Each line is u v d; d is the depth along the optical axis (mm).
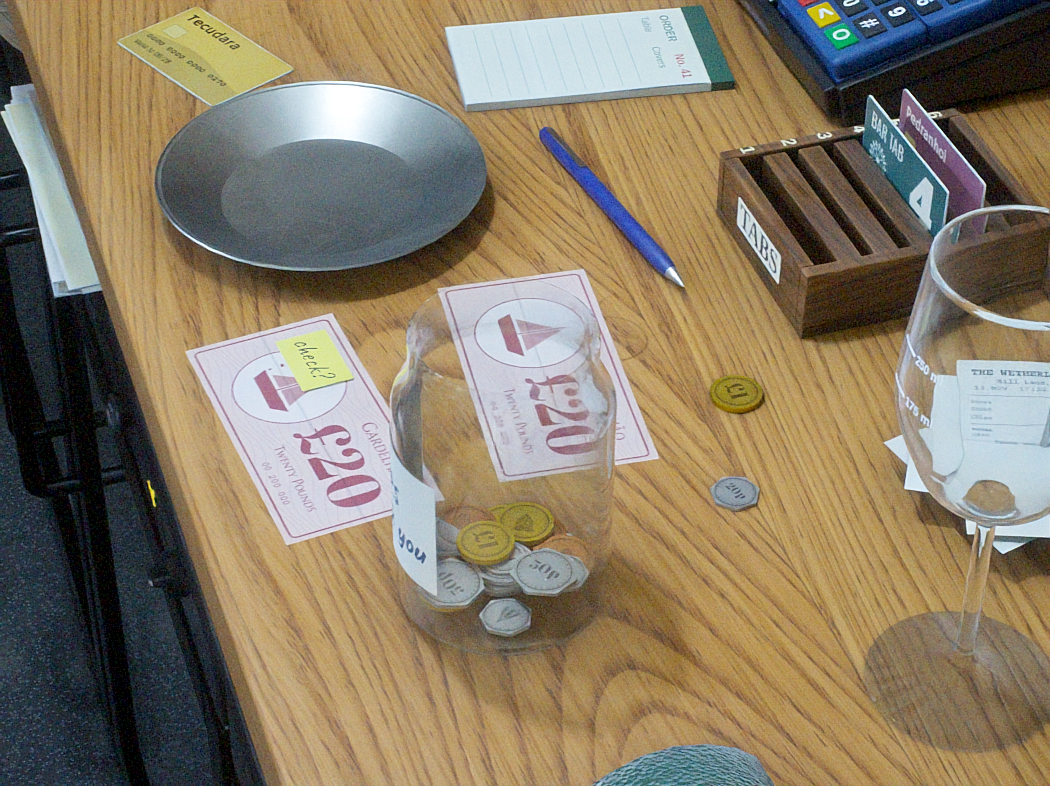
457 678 959
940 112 1202
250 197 1201
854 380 1101
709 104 1272
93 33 1322
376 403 1086
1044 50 1263
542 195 1209
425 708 947
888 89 1245
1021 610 990
